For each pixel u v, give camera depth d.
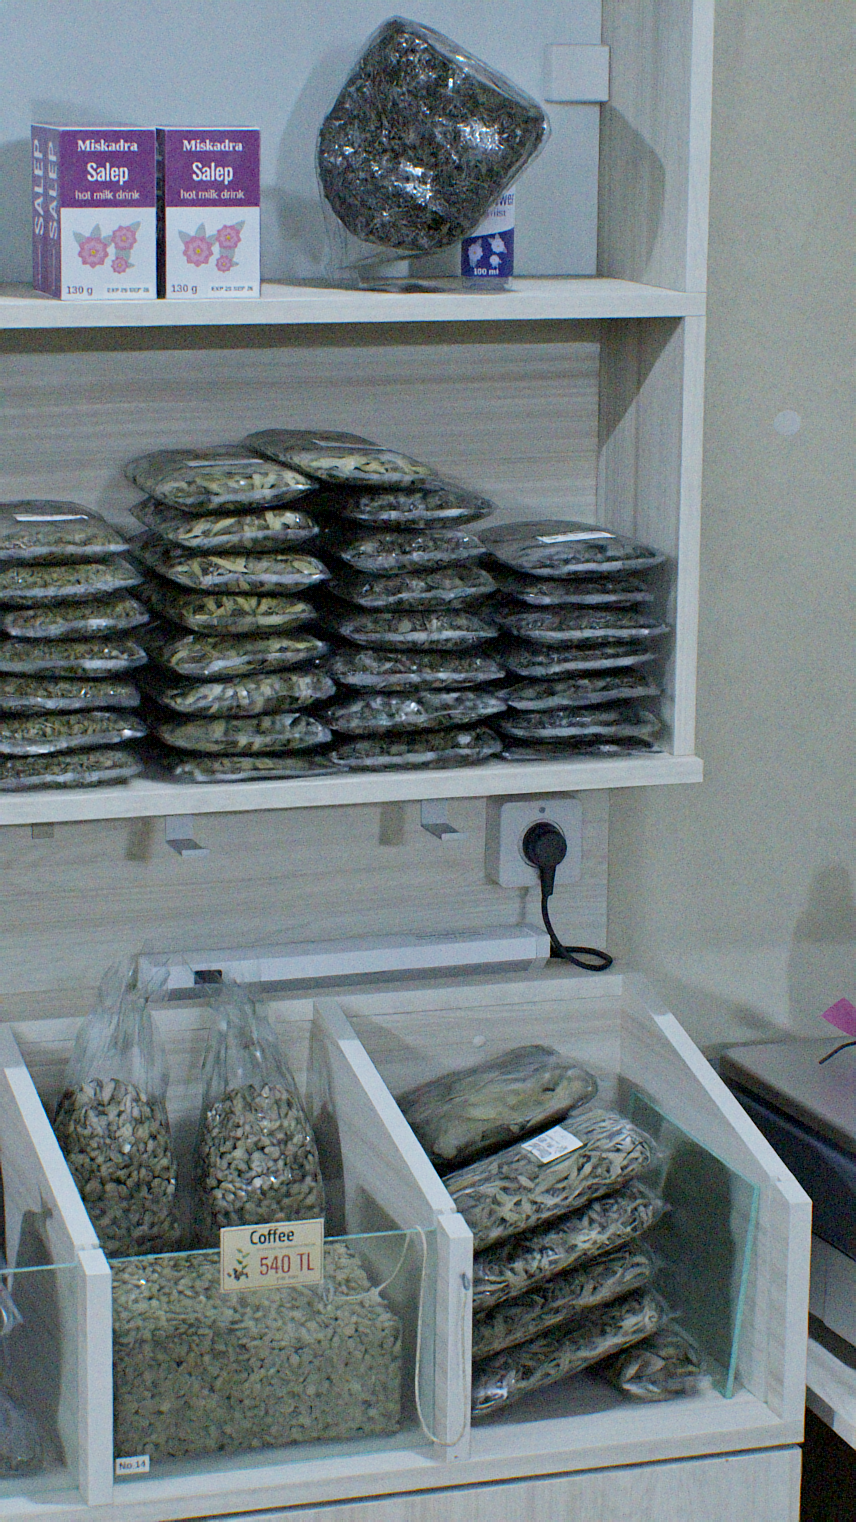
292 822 2.925
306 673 2.714
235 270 2.643
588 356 2.924
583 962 2.954
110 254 2.612
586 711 2.794
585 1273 2.686
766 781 3.073
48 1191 2.593
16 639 2.661
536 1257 2.658
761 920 3.098
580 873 2.974
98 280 2.613
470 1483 2.624
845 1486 3.215
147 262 2.621
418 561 2.719
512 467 2.923
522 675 2.814
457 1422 2.597
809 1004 3.129
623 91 2.844
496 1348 2.672
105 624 2.654
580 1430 2.664
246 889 2.924
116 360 2.801
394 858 2.959
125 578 2.647
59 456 2.802
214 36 2.784
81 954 2.891
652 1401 2.721
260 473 2.684
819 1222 2.810
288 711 2.736
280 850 2.926
